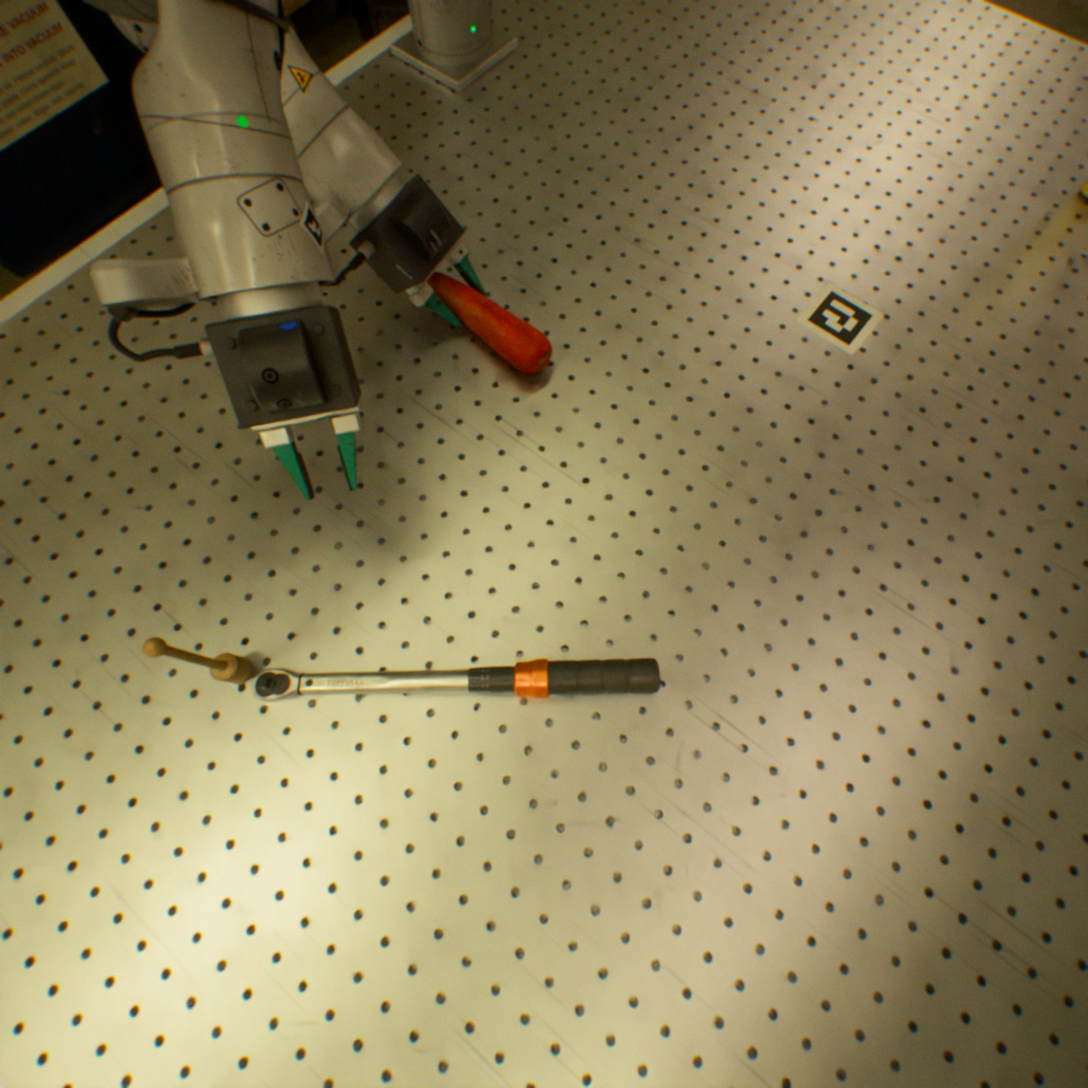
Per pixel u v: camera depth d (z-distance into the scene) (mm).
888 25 751
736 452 531
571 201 636
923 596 486
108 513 509
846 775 437
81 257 603
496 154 660
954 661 467
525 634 470
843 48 734
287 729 449
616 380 556
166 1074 369
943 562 497
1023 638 475
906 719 451
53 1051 373
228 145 291
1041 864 418
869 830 424
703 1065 375
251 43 290
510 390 551
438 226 489
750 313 586
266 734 441
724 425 540
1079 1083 374
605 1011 384
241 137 293
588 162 657
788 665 464
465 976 390
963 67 728
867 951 398
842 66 721
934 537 504
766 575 490
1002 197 650
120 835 416
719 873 413
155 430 530
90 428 530
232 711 446
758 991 389
